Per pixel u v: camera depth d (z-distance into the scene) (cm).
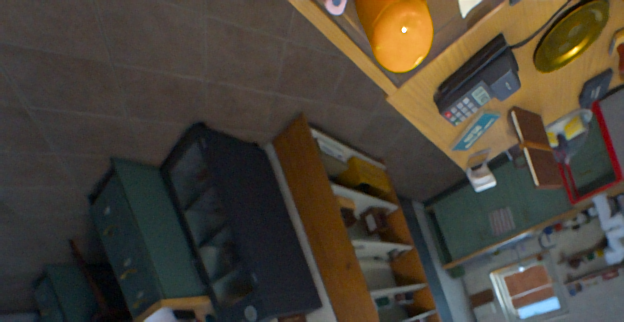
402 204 329.1
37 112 124.4
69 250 220.8
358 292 178.7
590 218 325.8
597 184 290.5
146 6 104.1
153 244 161.4
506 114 82.1
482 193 338.7
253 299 156.5
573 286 368.3
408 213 335.8
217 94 144.2
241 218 157.3
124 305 258.2
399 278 260.5
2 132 127.1
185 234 171.7
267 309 154.7
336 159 194.5
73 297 233.6
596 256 352.0
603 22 59.8
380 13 39.0
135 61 119.0
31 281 242.9
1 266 211.5
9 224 177.1
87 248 226.1
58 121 130.7
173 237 170.7
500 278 418.4
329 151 190.6
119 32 108.4
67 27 102.3
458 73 59.9
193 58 125.2
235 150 166.5
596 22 59.9
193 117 151.5
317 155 173.2
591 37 62.9
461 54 56.8
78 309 234.1
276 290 162.7
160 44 116.4
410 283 256.7
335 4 35.4
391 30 39.6
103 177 168.0
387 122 206.6
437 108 64.8
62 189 166.1
